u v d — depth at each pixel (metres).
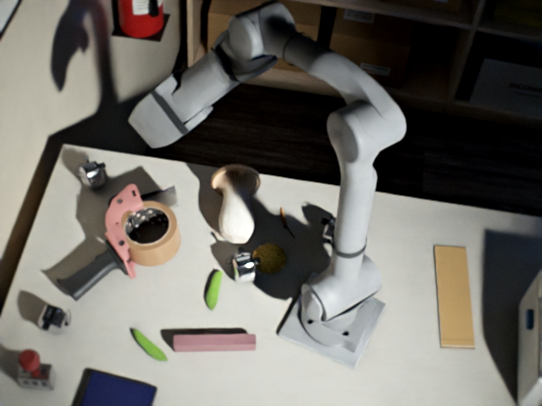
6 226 1.409
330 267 1.199
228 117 2.806
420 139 2.810
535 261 1.436
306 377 1.275
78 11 1.621
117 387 1.225
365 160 0.972
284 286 1.372
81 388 1.232
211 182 1.430
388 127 0.956
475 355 1.316
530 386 1.206
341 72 0.967
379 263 1.412
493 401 1.267
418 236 1.451
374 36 2.641
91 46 1.765
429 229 1.462
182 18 2.807
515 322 1.358
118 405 1.208
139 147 2.464
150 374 1.257
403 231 1.456
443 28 2.937
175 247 1.359
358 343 1.295
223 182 1.418
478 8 2.414
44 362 1.252
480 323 1.353
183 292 1.350
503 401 1.268
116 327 1.301
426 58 2.887
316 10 2.667
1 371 1.234
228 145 2.732
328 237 1.396
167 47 2.634
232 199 1.395
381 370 1.290
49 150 1.595
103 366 1.258
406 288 1.385
